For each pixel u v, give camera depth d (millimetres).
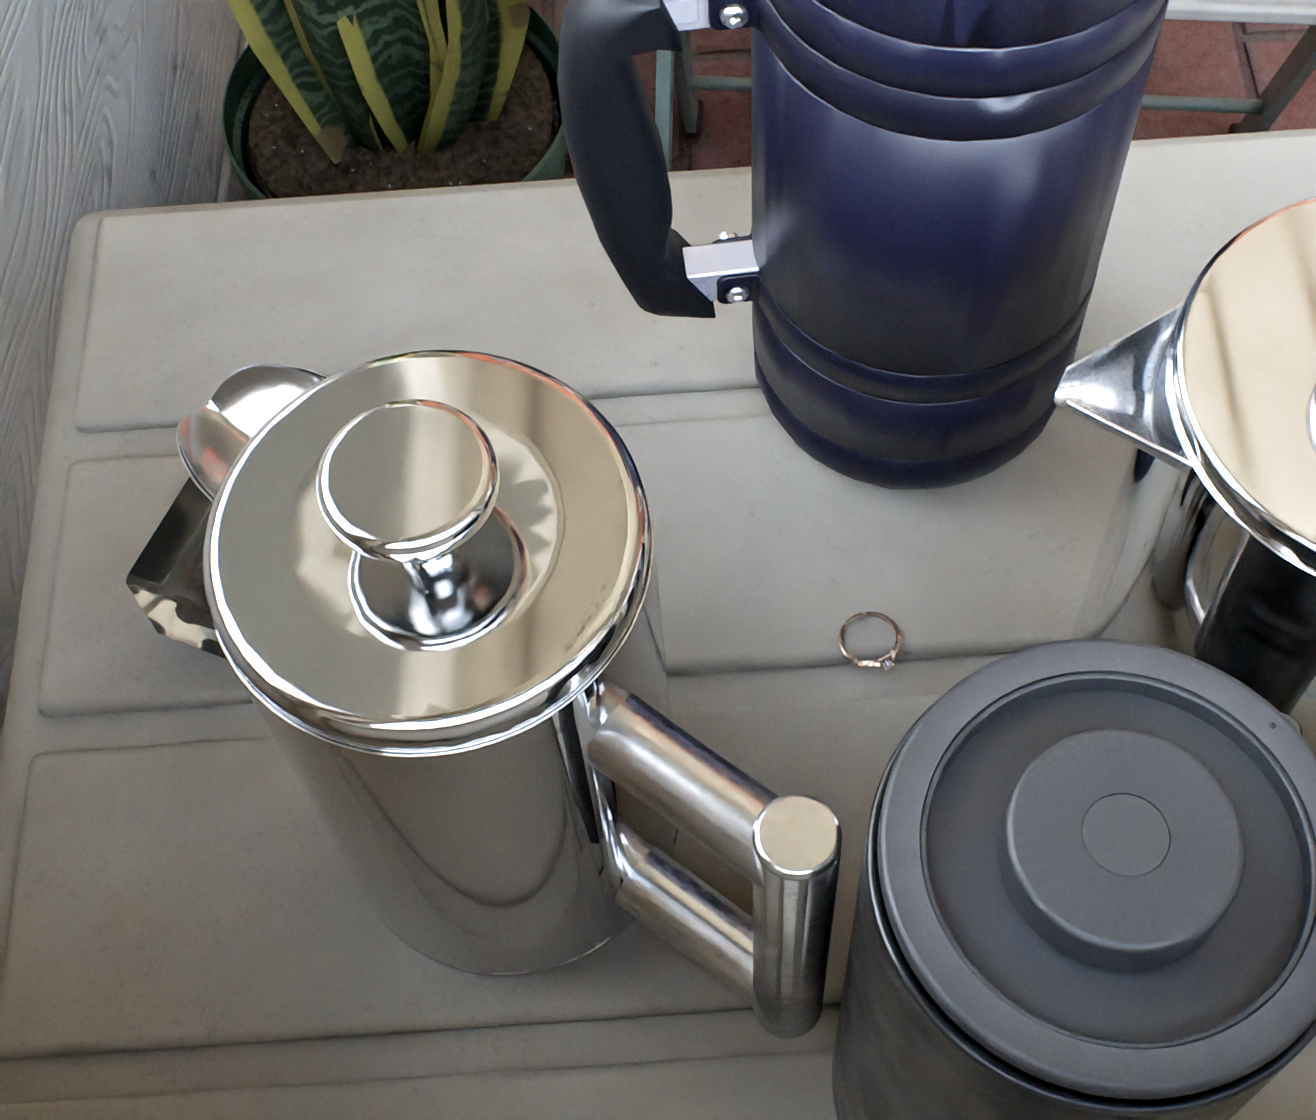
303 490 405
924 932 330
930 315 505
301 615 389
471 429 383
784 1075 511
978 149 446
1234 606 402
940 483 584
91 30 1018
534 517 400
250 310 650
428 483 377
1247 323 396
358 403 416
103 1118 512
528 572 393
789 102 464
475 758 388
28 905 543
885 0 411
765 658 576
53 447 633
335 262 659
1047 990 330
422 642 385
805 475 608
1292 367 390
